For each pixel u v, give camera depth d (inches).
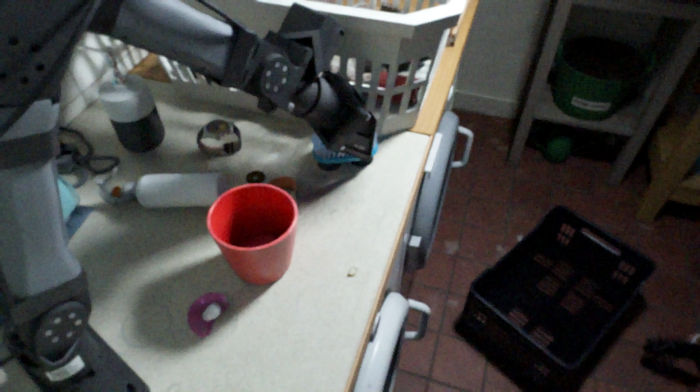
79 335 18.95
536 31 77.50
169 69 36.74
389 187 29.27
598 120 72.20
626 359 58.52
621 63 73.15
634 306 63.39
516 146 78.69
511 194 77.14
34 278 16.60
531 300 63.30
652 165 73.55
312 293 24.30
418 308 40.31
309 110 24.48
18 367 21.79
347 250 26.10
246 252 21.50
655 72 76.20
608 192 77.25
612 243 60.84
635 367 57.84
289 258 24.13
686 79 72.13
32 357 18.16
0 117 13.26
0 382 21.33
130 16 14.90
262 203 24.84
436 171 44.76
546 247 69.10
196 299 24.11
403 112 31.19
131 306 23.86
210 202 26.99
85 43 33.34
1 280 15.40
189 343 22.53
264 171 30.27
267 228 25.96
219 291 24.41
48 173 15.37
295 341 22.57
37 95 12.61
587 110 70.82
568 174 80.03
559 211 64.47
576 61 74.41
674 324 61.63
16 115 12.74
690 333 60.78
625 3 59.11
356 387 30.19
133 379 20.90
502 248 69.94
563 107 73.27
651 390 56.05
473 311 57.28
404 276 51.74
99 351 21.53
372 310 23.67
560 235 71.43
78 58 33.07
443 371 57.65
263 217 25.45
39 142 14.46
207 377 21.43
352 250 26.10
